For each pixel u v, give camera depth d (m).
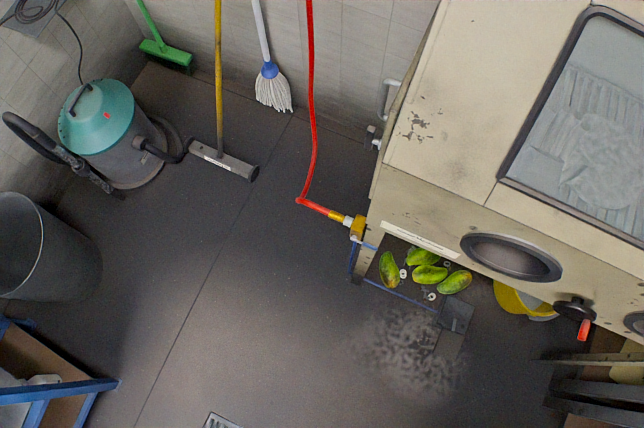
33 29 1.169
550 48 0.447
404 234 0.861
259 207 1.854
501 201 0.577
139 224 1.840
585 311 0.700
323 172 1.895
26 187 1.630
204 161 1.918
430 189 0.619
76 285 1.590
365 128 1.903
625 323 0.719
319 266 1.781
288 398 1.635
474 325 1.702
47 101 1.561
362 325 1.712
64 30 1.483
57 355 1.522
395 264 1.742
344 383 1.649
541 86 0.474
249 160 1.916
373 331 1.704
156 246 1.812
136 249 1.809
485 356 1.666
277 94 1.865
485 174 0.564
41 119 1.569
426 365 1.662
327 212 1.049
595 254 0.565
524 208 0.569
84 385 1.385
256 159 1.916
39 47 1.405
